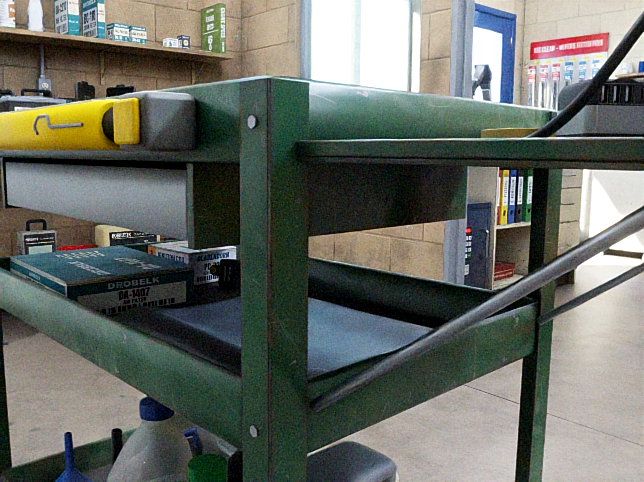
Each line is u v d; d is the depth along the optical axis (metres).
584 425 1.843
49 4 3.072
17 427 1.792
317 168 0.652
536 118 0.714
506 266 3.523
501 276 3.504
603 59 5.259
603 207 4.962
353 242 3.197
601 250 0.320
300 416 0.492
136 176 0.630
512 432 1.797
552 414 1.923
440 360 0.628
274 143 0.444
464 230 2.789
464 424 1.850
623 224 0.309
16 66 3.009
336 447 0.721
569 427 1.830
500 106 0.657
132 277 0.925
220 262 1.092
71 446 1.094
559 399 2.043
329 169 0.664
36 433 1.756
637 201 4.754
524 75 5.856
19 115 0.682
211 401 0.538
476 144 0.348
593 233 5.044
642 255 5.052
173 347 0.585
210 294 1.058
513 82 5.772
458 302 0.877
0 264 1.064
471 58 2.687
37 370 2.266
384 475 0.680
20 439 1.717
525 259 3.635
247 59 3.779
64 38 2.917
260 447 0.484
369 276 0.997
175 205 0.579
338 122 0.492
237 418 0.511
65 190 0.769
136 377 0.640
